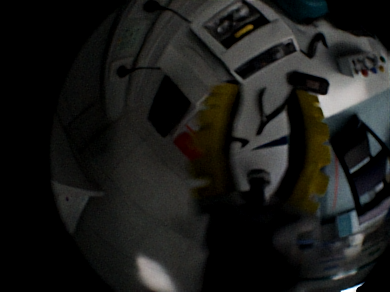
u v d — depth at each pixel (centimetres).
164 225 45.0
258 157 61.7
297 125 5.6
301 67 23.1
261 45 17.3
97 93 15.7
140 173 46.0
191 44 26.2
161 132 49.0
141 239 31.6
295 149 5.6
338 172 134.5
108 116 26.9
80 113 11.2
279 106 33.8
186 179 67.2
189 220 57.3
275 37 14.9
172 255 38.6
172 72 24.9
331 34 10.5
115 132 38.8
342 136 100.3
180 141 60.2
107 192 28.0
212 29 16.3
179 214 54.5
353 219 155.1
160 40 21.8
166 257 35.5
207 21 14.9
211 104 6.4
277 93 31.2
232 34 16.9
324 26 9.8
